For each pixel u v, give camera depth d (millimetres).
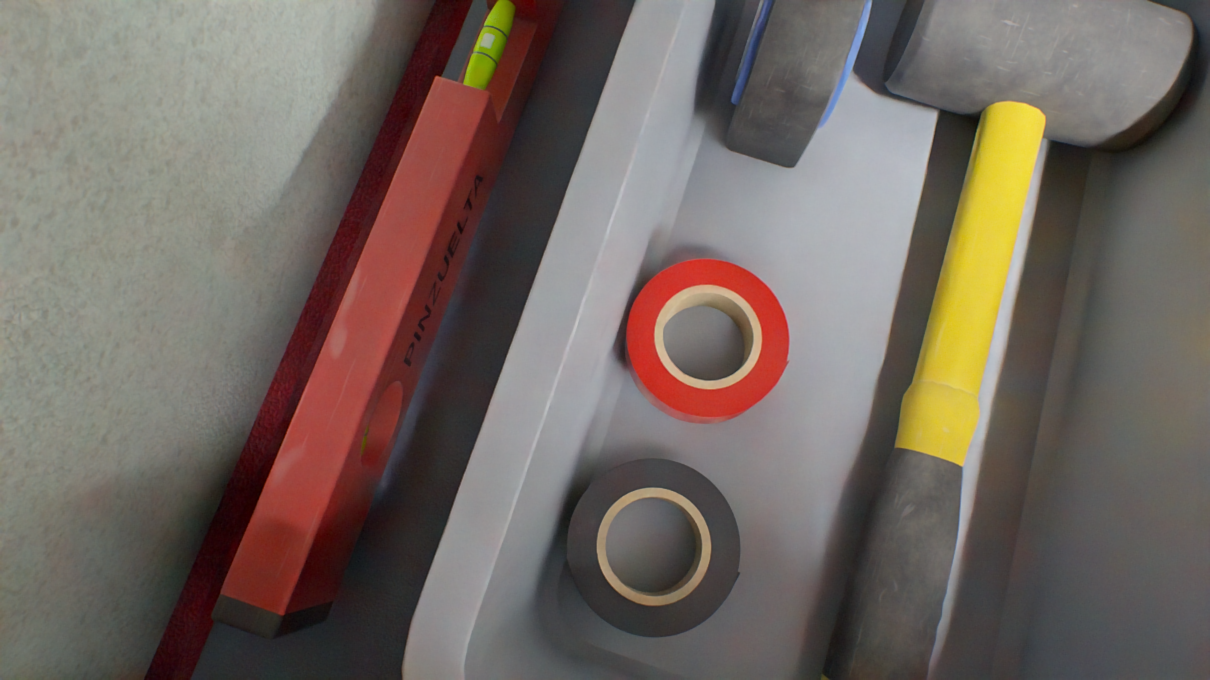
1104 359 298
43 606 231
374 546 305
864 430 313
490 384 320
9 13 163
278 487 259
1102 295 312
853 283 327
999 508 306
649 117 230
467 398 318
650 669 291
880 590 274
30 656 233
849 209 335
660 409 311
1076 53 292
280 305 316
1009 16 294
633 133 226
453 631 194
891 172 339
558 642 291
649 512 305
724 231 332
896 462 288
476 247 333
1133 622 243
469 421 316
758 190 336
